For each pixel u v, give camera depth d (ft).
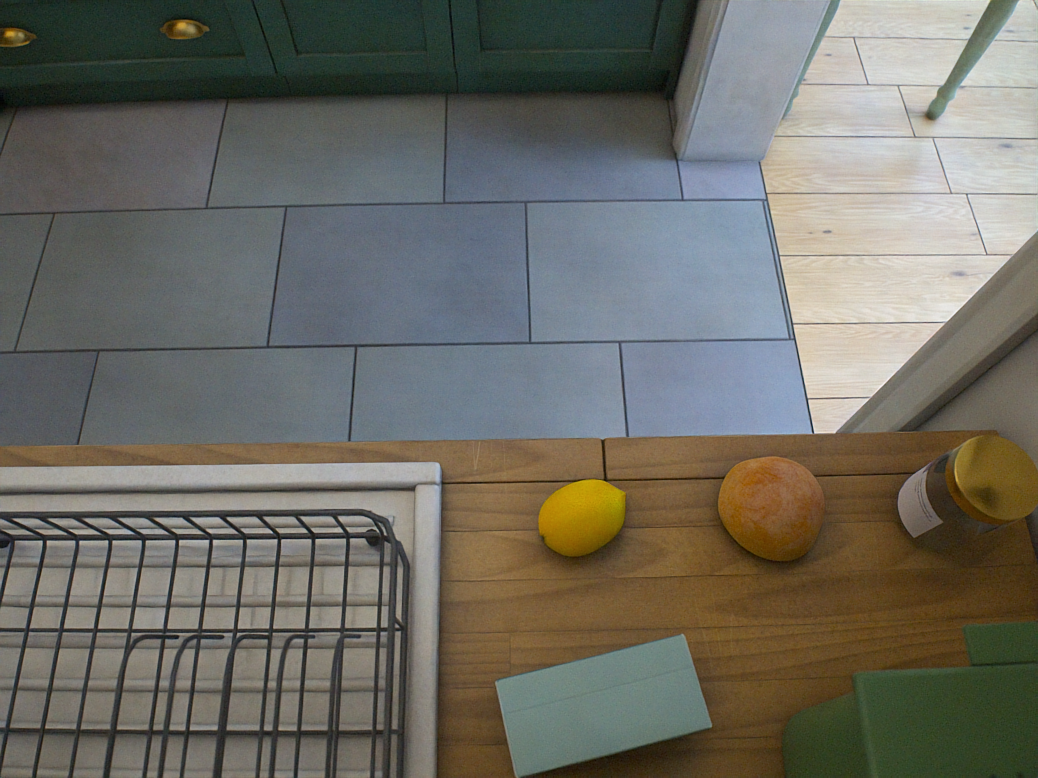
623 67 6.438
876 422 3.056
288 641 1.738
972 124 6.773
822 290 6.025
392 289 6.021
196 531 2.154
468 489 2.244
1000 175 6.530
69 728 1.921
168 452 2.289
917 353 2.769
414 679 1.955
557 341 5.833
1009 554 2.160
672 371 5.725
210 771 1.887
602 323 5.895
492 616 2.093
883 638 2.065
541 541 2.180
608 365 5.746
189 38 5.953
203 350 5.794
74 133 6.711
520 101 6.848
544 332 5.861
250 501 2.191
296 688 1.971
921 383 2.709
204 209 6.349
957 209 6.369
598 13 5.980
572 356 5.777
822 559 2.157
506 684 1.782
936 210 6.363
